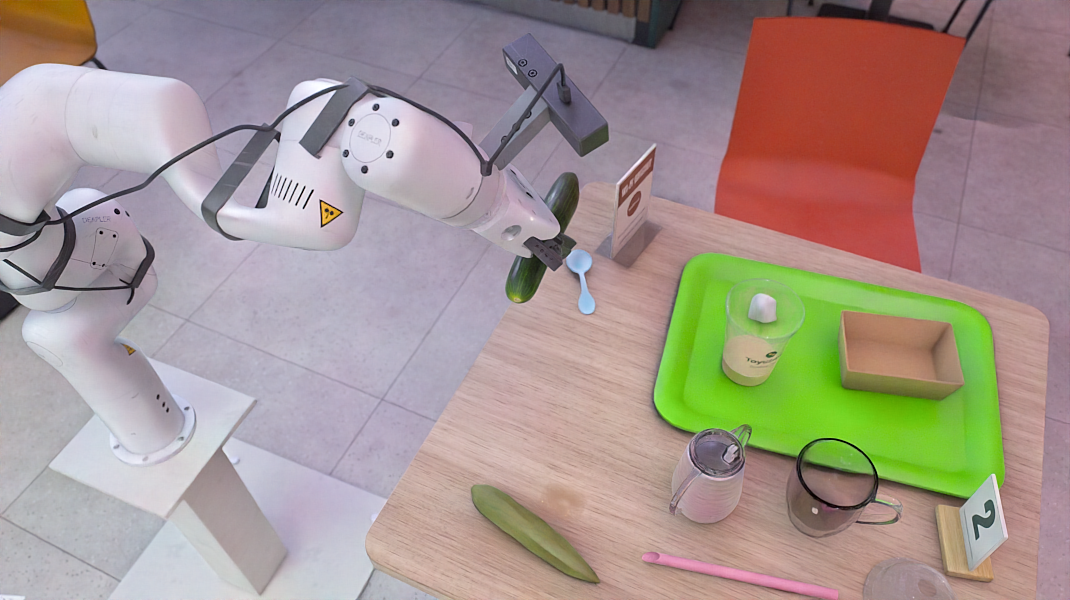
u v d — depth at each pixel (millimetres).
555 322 1097
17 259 847
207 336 2024
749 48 1528
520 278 811
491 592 854
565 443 972
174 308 2087
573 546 887
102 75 667
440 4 3084
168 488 1151
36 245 848
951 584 855
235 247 2231
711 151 2487
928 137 1568
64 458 1185
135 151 655
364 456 1795
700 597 848
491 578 864
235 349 1996
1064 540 1651
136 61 2846
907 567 868
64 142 663
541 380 1034
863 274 1150
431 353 1982
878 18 2761
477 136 2547
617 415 998
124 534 1679
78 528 1689
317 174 623
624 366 1047
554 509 916
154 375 1124
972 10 3019
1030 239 2222
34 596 1595
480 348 1991
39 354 976
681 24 2973
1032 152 2469
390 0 3108
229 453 1789
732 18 2997
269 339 2016
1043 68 2764
